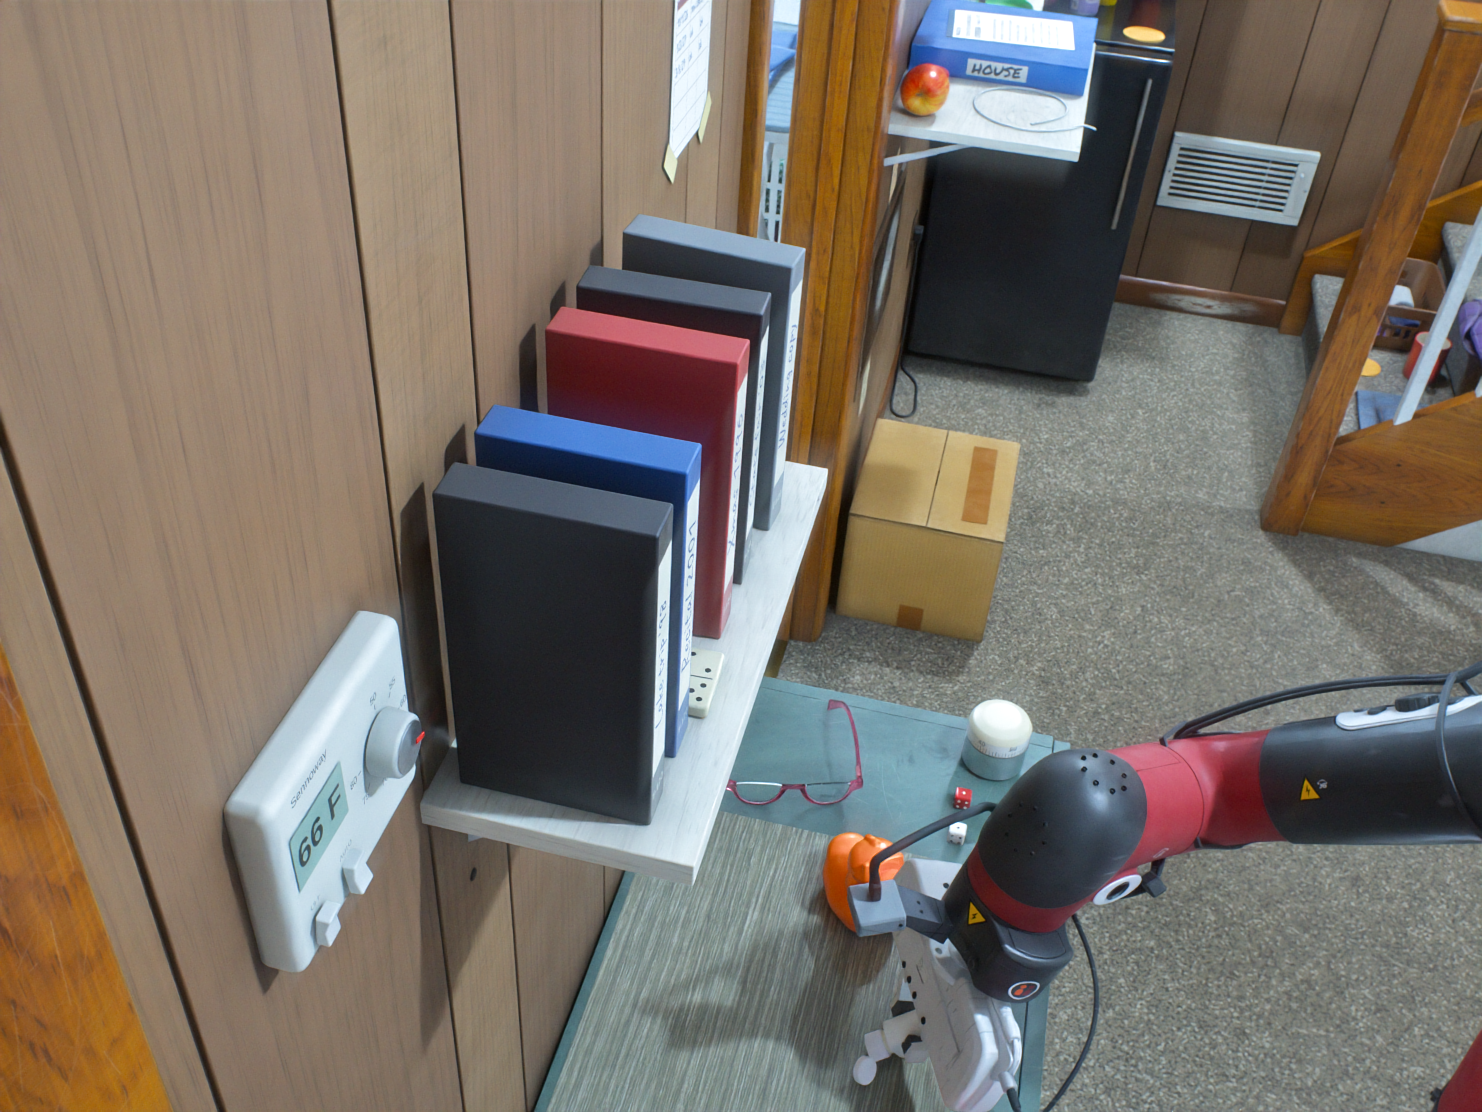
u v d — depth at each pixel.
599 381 0.759
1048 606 2.989
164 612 0.464
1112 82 3.135
